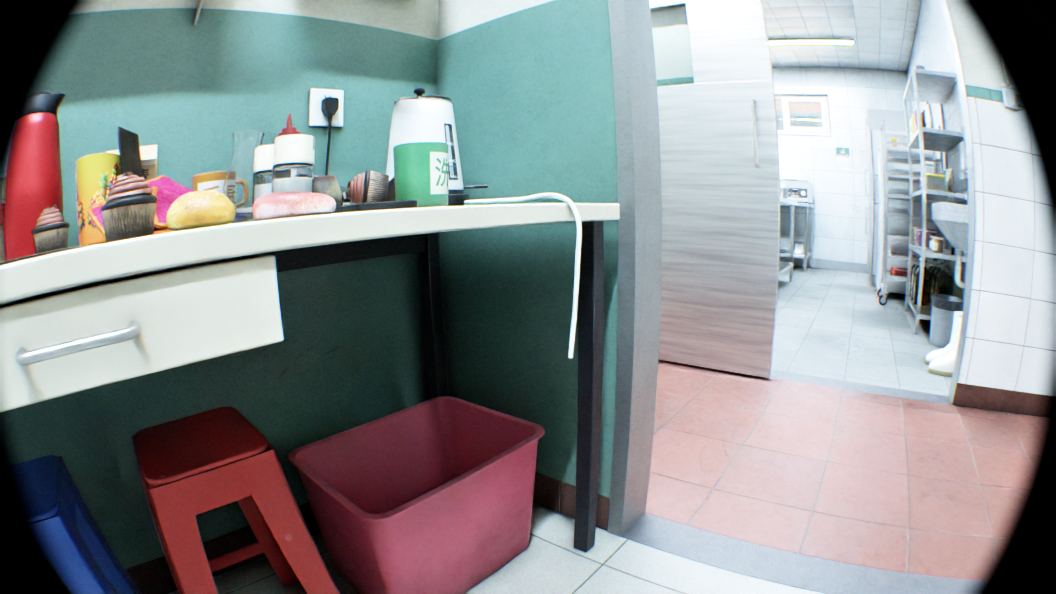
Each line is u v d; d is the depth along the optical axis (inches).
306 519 39.69
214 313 14.50
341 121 38.45
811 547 34.78
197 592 18.07
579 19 34.91
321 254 36.92
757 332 77.51
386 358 45.98
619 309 37.73
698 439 59.22
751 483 47.41
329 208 19.65
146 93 24.59
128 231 12.57
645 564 36.92
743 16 66.83
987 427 45.52
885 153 121.49
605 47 34.11
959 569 24.08
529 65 38.92
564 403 42.95
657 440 60.00
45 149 15.53
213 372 32.40
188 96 27.48
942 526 30.72
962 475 37.36
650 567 36.45
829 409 63.02
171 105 26.54
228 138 31.01
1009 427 43.06
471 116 44.15
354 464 38.08
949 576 23.98
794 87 213.65
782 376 78.74
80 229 17.71
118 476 25.39
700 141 77.98
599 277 34.90
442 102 34.39
